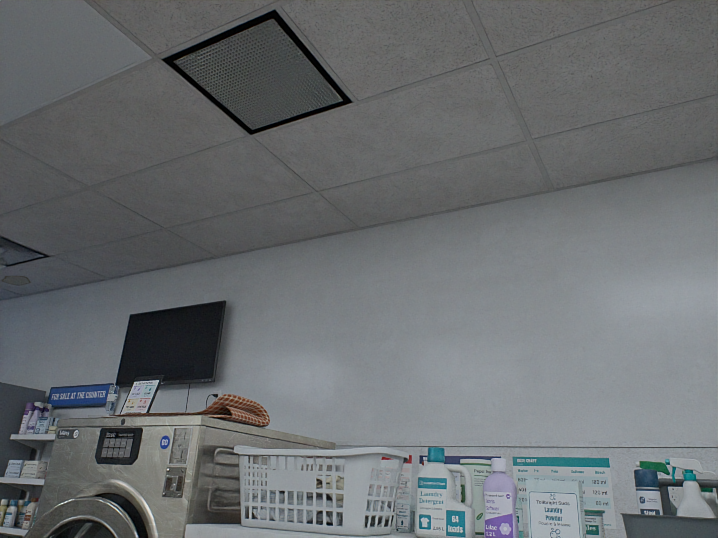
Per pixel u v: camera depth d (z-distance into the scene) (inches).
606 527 88.97
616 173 115.18
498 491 73.43
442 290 127.59
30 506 152.02
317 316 142.12
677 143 104.84
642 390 101.04
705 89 91.21
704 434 94.26
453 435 114.76
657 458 88.93
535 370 111.39
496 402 112.90
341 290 141.33
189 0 79.98
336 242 147.59
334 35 84.68
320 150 113.04
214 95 98.98
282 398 138.49
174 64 92.16
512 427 109.70
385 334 130.76
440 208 132.73
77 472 92.95
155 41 87.67
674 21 78.98
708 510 62.03
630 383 102.38
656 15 78.20
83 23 84.75
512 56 86.64
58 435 98.53
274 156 115.71
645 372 101.82
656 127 100.84
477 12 79.35
